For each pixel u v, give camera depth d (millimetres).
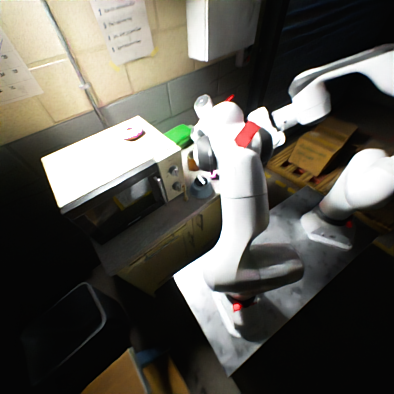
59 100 734
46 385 1064
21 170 803
